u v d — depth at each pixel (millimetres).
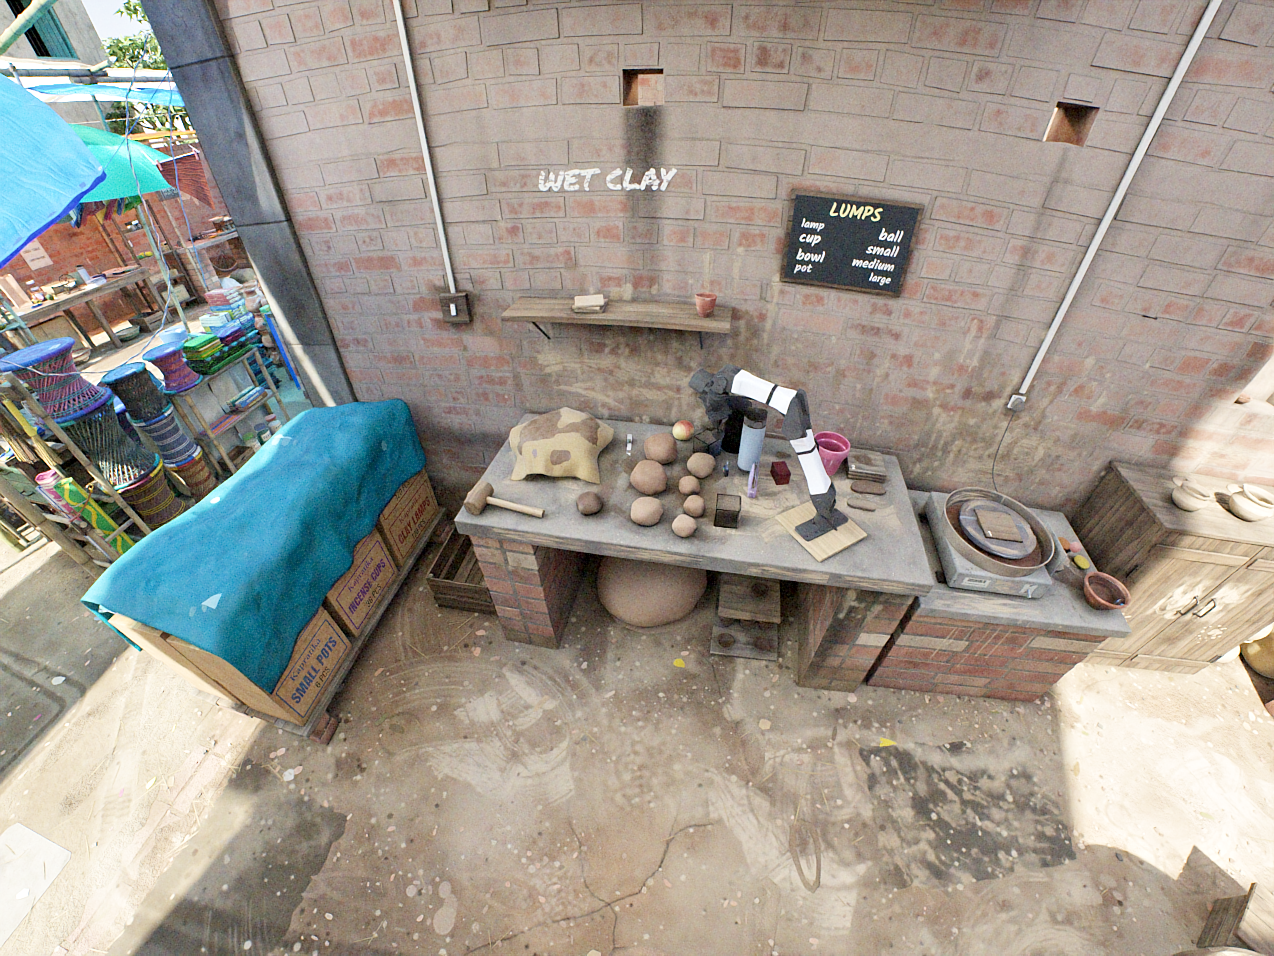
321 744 1797
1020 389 1626
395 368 2105
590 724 1923
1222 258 1181
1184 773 1639
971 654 1757
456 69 1262
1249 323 1273
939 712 1917
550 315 1620
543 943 1352
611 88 1252
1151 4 877
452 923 1379
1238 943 1118
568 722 1927
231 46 1260
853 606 1617
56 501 2087
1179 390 1477
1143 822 1523
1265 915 1133
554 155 1409
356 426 1917
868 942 1337
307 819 1577
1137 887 1372
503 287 1765
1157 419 1568
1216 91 947
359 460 1850
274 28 1216
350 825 1580
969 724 1869
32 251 5048
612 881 1496
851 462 1816
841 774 1752
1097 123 1060
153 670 1985
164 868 1407
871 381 1757
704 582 2250
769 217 1438
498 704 1975
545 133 1366
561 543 1619
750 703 1988
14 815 1469
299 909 1367
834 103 1182
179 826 1512
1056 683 1981
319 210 1630
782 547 1555
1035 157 1152
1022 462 1837
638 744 1864
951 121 1145
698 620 2297
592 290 1724
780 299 1619
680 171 1390
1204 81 941
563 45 1189
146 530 2374
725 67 1171
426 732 1867
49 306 4401
